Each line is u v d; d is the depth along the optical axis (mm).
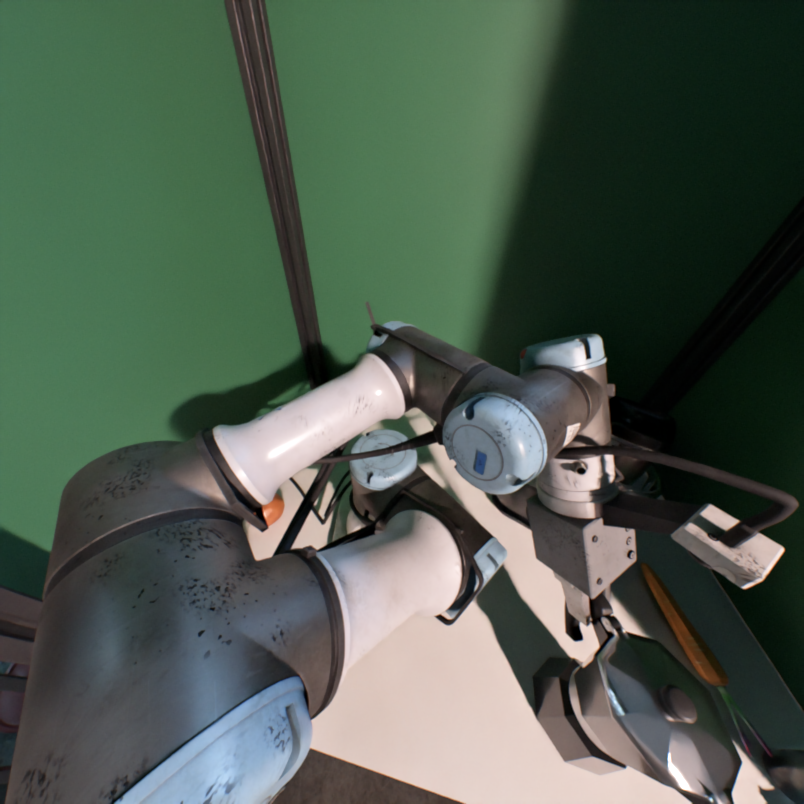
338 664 120
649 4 308
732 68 323
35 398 241
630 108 357
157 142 301
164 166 311
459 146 413
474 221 468
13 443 233
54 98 224
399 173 448
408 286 560
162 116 301
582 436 209
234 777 71
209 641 91
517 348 595
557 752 290
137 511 120
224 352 439
